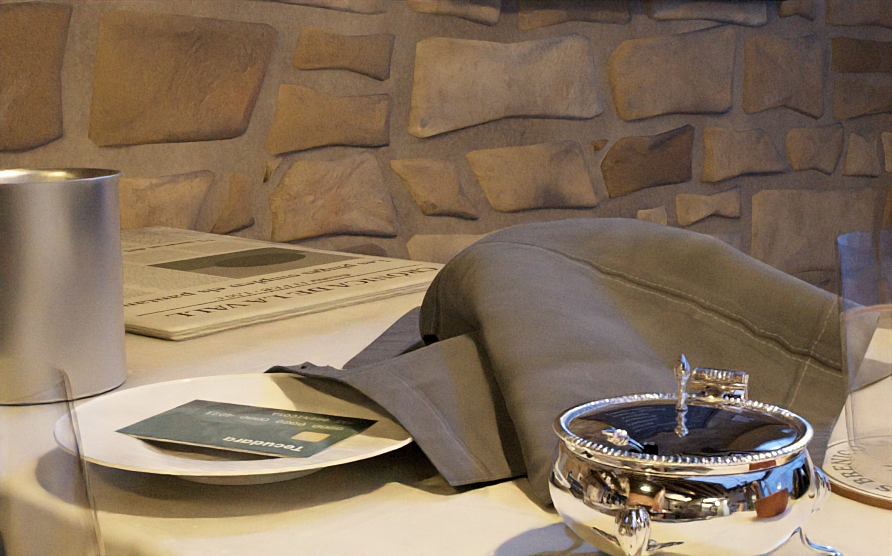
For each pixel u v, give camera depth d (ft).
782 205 6.669
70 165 4.037
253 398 1.883
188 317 2.588
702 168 6.225
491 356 1.758
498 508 1.538
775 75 6.493
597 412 1.352
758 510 1.216
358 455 1.575
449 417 1.686
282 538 1.453
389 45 4.818
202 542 1.444
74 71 4.012
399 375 1.749
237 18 4.386
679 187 6.121
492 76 5.164
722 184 6.348
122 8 4.097
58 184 1.983
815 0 6.718
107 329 2.082
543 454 1.584
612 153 5.746
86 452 1.603
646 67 5.791
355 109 4.722
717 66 6.141
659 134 5.969
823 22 6.791
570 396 1.675
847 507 1.525
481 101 5.140
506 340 1.767
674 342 1.914
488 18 5.131
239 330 2.561
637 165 5.844
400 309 2.749
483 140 5.224
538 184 5.405
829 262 7.045
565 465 1.292
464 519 1.504
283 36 4.519
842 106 6.963
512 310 1.814
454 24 5.050
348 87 4.735
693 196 6.160
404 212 4.983
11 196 1.969
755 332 1.921
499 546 1.420
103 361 2.079
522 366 1.717
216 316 2.594
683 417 1.296
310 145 4.620
